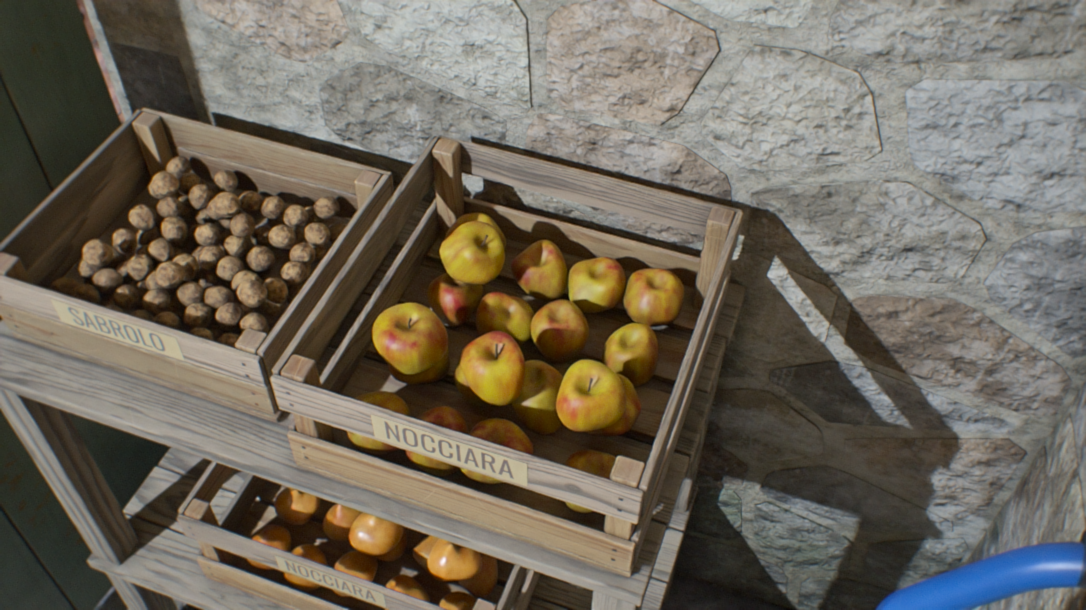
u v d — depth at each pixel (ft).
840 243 3.771
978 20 3.017
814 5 3.166
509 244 4.150
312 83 4.147
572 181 3.795
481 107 3.924
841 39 3.212
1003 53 3.064
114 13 4.245
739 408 4.642
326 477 3.450
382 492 3.393
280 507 4.815
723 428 4.791
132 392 3.670
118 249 3.891
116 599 5.725
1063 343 3.741
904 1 3.051
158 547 4.860
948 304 3.807
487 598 4.688
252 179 4.221
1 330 3.850
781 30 3.265
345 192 4.086
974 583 2.008
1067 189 3.302
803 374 4.339
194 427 3.575
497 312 3.659
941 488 4.558
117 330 3.496
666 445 3.098
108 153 4.023
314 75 4.112
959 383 4.075
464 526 3.337
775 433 4.682
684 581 5.851
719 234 3.614
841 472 4.728
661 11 3.352
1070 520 3.532
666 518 3.368
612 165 3.898
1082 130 3.143
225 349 3.354
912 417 4.303
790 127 3.491
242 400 3.545
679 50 3.427
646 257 3.942
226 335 3.577
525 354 3.775
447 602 4.493
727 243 3.510
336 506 4.787
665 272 3.776
